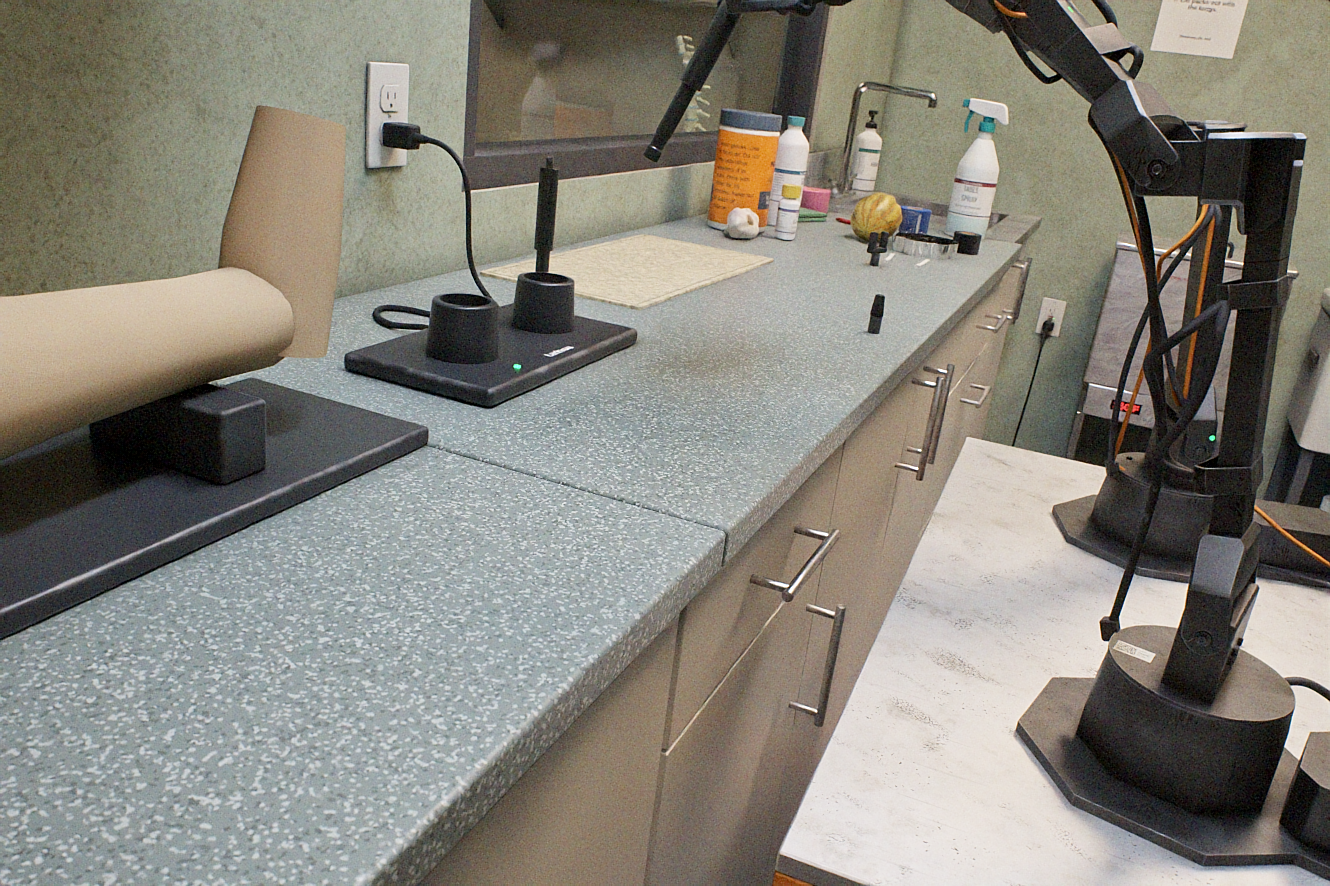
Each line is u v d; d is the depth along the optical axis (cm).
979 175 224.6
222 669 52.8
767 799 127.4
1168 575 109.9
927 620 96.0
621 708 71.1
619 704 70.6
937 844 68.0
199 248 102.9
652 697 76.7
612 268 154.5
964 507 122.6
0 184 83.5
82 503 64.2
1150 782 73.8
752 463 88.1
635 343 119.1
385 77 120.6
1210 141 64.6
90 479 67.4
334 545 66.3
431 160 132.8
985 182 225.0
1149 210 320.8
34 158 85.5
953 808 71.6
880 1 306.9
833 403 106.4
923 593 100.9
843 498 125.7
